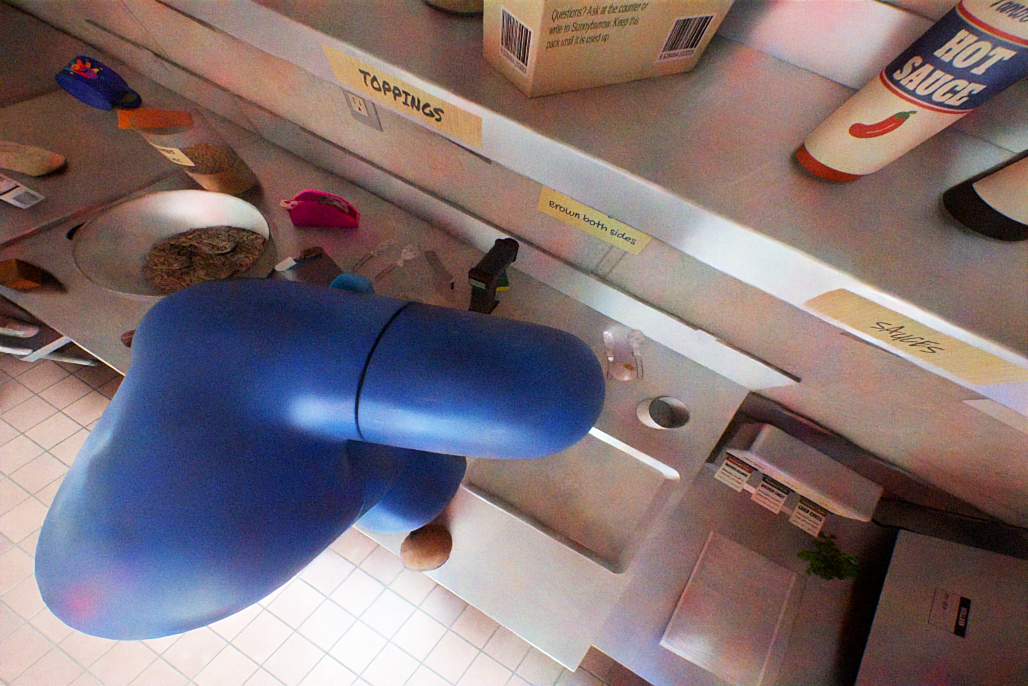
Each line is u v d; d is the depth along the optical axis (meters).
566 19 0.150
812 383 0.534
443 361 0.091
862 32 0.201
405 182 0.617
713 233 0.171
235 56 0.562
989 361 0.154
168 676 1.009
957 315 0.150
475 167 0.496
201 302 0.092
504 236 0.600
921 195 0.184
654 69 0.196
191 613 0.084
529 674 1.098
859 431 0.584
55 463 1.197
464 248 0.691
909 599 0.562
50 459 1.200
